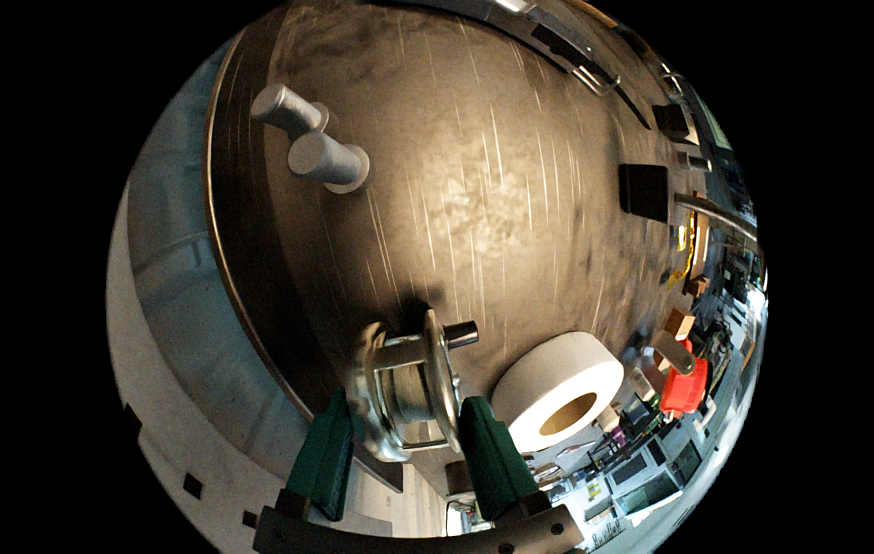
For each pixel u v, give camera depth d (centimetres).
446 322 16.5
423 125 10.1
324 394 15.0
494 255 14.4
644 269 16.1
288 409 15.7
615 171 11.4
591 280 16.0
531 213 13.2
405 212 12.7
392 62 7.4
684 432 121.1
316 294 14.5
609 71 5.6
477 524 92.3
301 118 6.1
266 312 10.3
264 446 10.3
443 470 41.5
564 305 16.9
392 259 14.0
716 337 76.8
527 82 8.4
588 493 405.2
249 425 9.9
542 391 14.8
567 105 9.0
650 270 16.3
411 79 8.3
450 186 12.1
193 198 6.2
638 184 10.1
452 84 8.7
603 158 11.0
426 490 56.4
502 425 8.8
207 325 8.5
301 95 7.5
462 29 5.7
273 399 13.8
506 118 10.0
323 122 7.8
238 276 8.0
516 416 15.6
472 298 15.8
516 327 17.4
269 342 10.1
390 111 9.5
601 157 11.0
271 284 11.1
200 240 7.0
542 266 15.1
